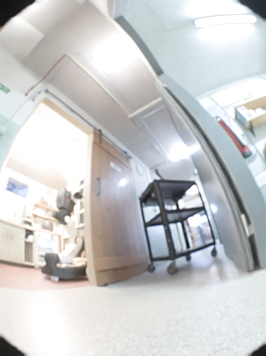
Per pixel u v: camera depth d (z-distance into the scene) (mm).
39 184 3263
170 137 2774
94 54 1153
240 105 1242
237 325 113
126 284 981
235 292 289
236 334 84
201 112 799
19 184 2760
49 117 1806
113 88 1686
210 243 1321
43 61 974
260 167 1089
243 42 801
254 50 846
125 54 1240
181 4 496
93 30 826
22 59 814
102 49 1113
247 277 354
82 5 424
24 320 149
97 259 1046
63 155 2648
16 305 224
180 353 94
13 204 2325
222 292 345
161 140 2818
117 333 216
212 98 1726
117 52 1195
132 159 2901
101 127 2241
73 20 600
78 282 1099
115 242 1378
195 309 296
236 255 583
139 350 128
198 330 165
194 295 432
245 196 501
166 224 1298
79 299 546
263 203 435
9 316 121
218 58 1234
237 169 564
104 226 1348
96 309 417
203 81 1664
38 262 1897
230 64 1281
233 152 601
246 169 534
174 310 338
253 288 239
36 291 523
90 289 823
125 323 285
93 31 840
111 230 1413
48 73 1110
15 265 1467
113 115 2115
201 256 1761
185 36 987
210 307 269
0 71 531
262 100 1103
